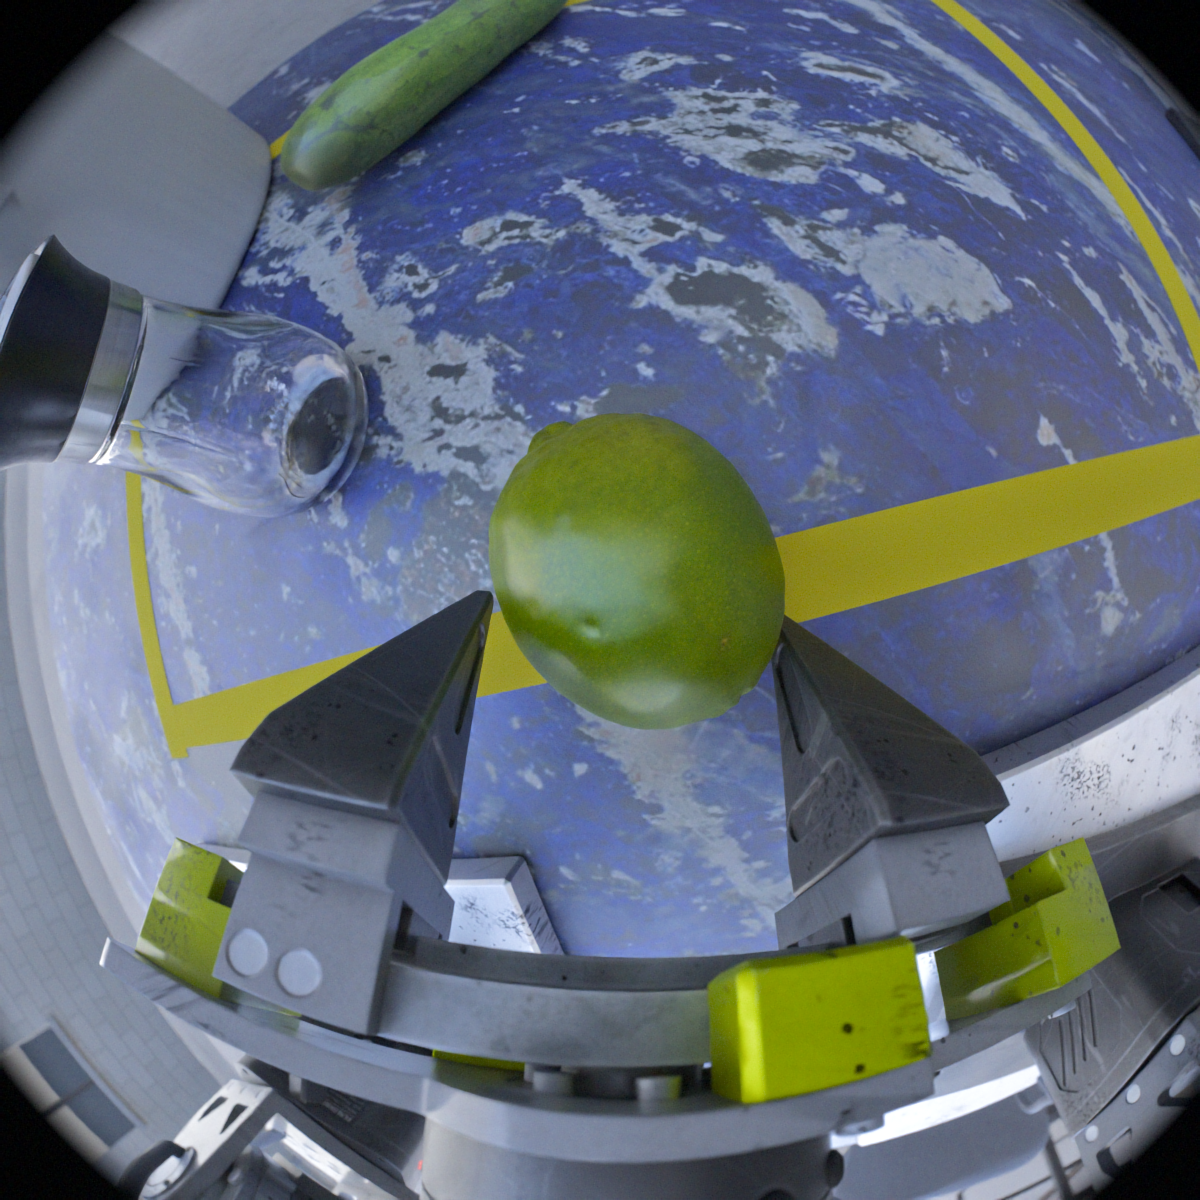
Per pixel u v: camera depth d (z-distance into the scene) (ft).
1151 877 0.246
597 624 0.247
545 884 0.469
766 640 0.273
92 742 0.722
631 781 0.440
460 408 0.445
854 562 0.385
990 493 0.352
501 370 0.434
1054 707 0.349
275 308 0.491
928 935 0.178
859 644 0.390
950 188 0.317
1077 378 0.313
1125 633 0.322
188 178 0.321
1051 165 0.267
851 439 0.377
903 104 0.307
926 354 0.353
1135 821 0.277
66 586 0.704
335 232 0.465
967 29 0.232
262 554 0.514
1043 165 0.272
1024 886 0.177
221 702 0.555
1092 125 0.215
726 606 0.248
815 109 0.336
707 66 0.351
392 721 0.208
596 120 0.388
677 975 0.183
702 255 0.386
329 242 0.468
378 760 0.184
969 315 0.337
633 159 0.387
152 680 0.603
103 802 0.747
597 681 0.264
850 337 0.367
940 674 0.375
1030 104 0.247
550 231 0.412
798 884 0.243
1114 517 0.317
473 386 0.440
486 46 0.332
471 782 0.474
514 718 0.458
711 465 0.265
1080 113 0.216
